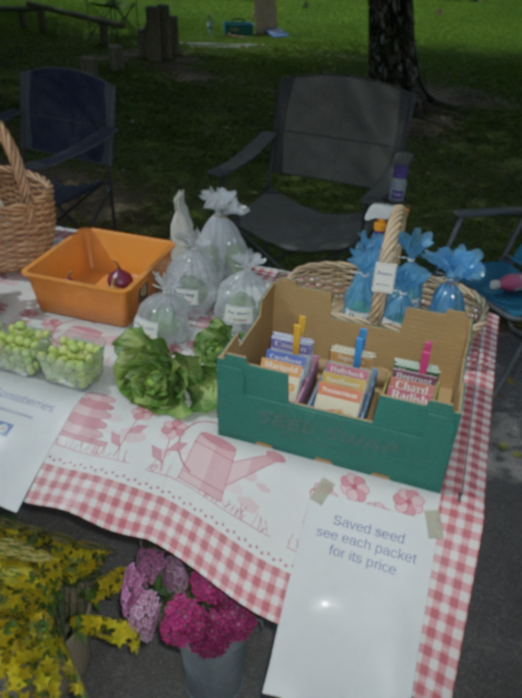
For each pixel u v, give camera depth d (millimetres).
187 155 4775
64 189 3030
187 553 1030
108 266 1643
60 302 1429
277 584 992
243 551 1025
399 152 2702
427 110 6148
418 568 978
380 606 961
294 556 1007
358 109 2756
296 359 1162
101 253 1631
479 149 5167
